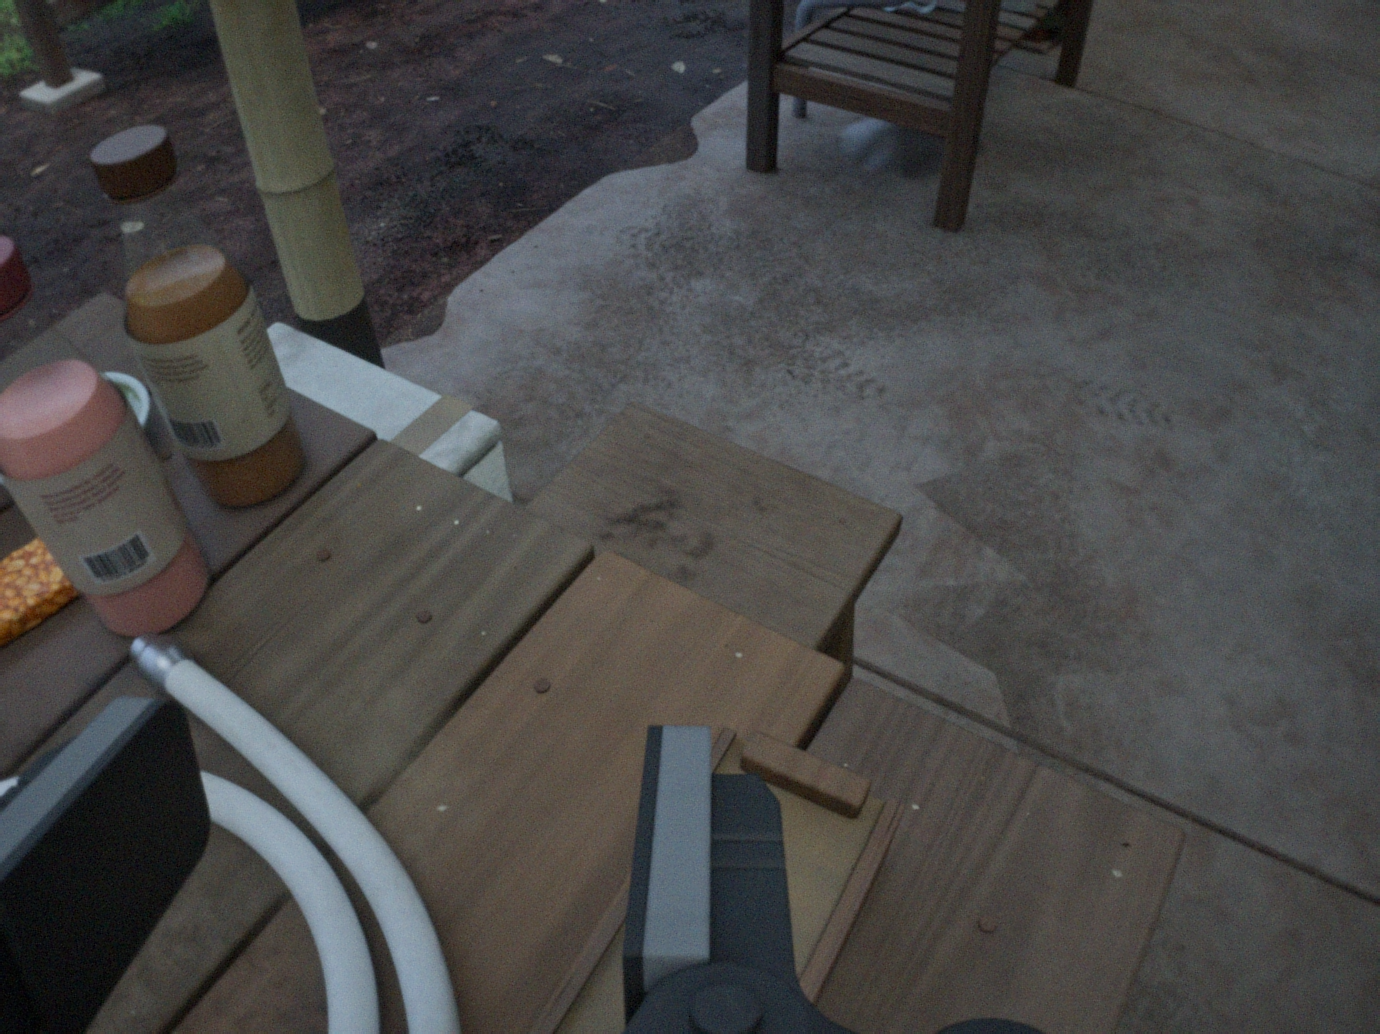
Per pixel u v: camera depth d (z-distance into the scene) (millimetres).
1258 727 1207
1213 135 2414
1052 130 2381
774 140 2155
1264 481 1520
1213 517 1467
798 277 1904
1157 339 1779
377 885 332
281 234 1308
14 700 401
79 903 85
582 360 1733
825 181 2166
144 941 96
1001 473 1536
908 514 1477
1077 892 345
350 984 307
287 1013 315
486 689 412
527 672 418
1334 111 2596
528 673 417
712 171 2200
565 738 396
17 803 84
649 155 2267
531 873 356
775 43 1977
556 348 1756
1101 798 372
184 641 427
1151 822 363
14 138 2554
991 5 1660
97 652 421
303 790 357
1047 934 335
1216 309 1851
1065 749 1200
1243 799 1136
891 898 347
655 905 77
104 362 570
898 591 1379
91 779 89
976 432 1601
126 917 93
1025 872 352
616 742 394
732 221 2048
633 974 73
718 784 101
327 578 452
